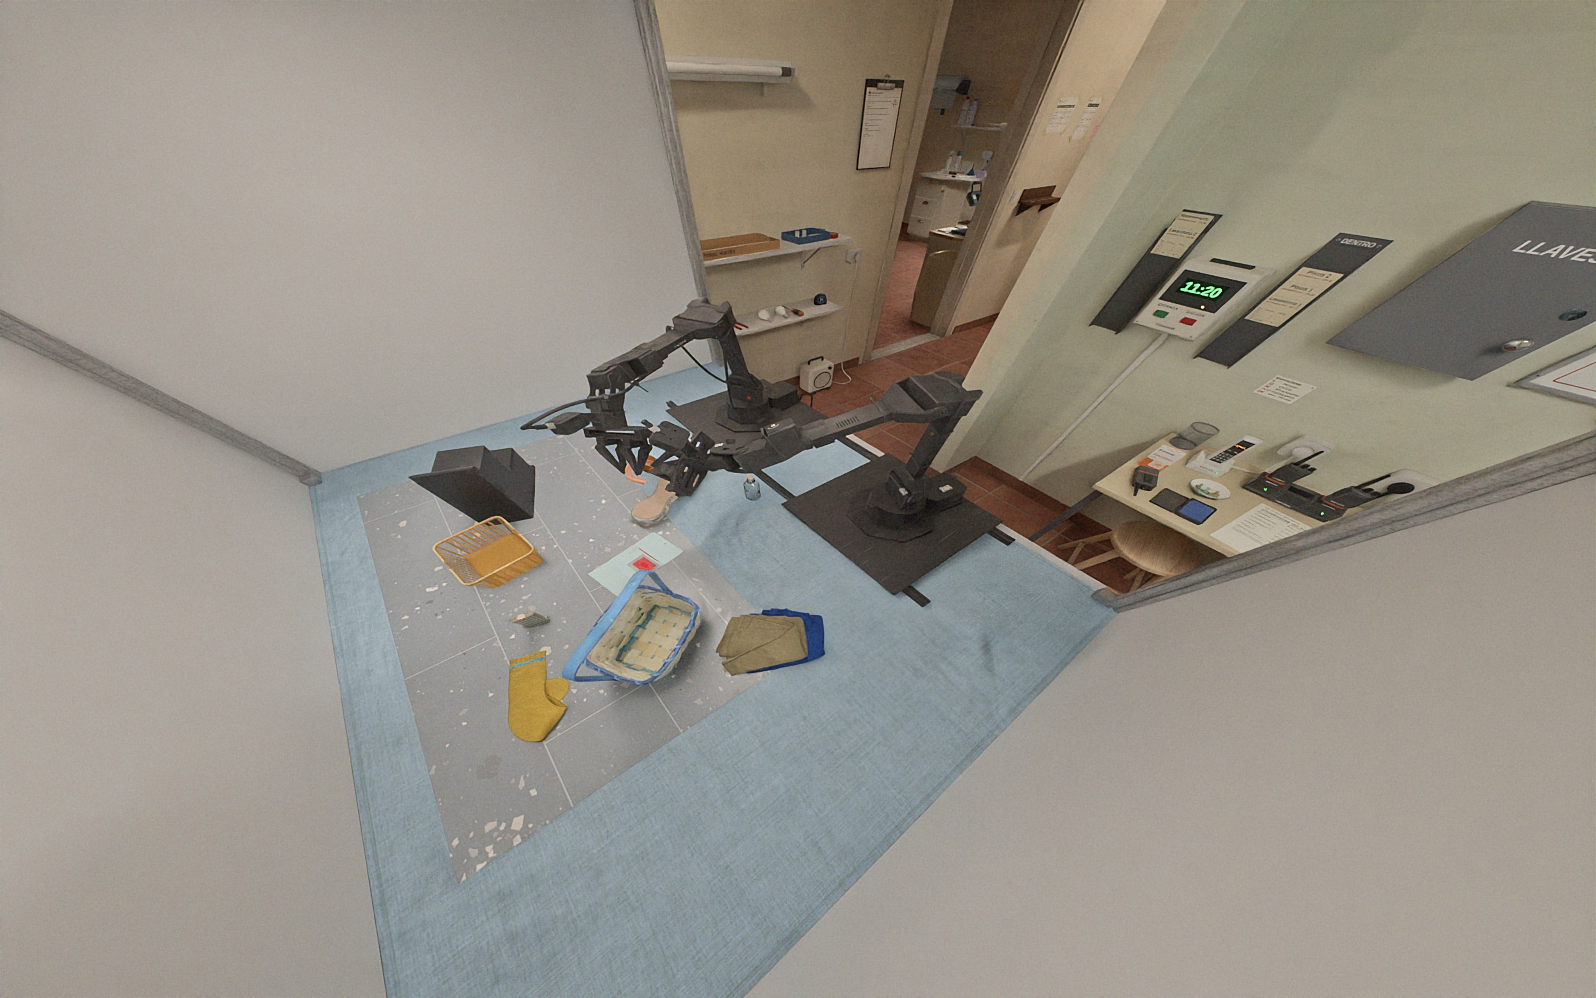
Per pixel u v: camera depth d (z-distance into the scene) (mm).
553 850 533
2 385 564
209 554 644
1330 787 241
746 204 1725
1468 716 226
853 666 709
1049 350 1564
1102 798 359
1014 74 4203
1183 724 376
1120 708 473
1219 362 1231
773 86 1455
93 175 572
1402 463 1080
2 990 280
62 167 555
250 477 845
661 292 1168
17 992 284
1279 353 1127
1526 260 764
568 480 1024
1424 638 290
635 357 636
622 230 992
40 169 548
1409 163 827
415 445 1109
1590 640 220
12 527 463
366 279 806
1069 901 288
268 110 608
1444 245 852
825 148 1722
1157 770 345
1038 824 384
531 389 1172
